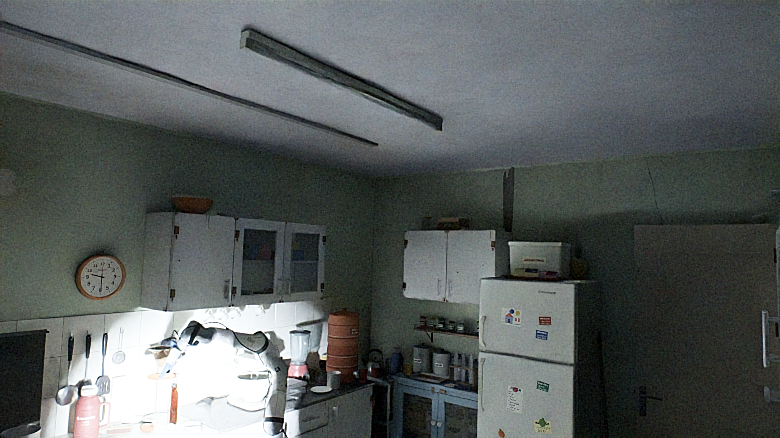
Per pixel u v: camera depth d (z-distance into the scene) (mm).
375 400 4444
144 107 2531
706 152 3073
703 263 2910
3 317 2322
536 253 3316
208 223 2860
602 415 3311
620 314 3294
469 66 1845
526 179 3757
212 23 1556
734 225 2837
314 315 3957
